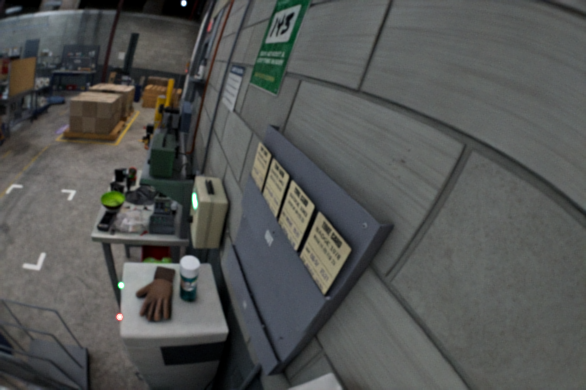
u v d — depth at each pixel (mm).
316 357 387
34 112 3157
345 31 374
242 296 612
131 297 640
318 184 376
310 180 396
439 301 210
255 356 622
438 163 232
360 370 286
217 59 1654
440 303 208
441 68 221
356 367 294
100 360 975
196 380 882
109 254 1076
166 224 1220
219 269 1006
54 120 3557
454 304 193
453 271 203
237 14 1298
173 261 1296
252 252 594
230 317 846
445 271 211
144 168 1013
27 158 2183
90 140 3439
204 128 1685
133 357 585
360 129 343
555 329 86
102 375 891
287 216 433
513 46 136
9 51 3017
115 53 6936
